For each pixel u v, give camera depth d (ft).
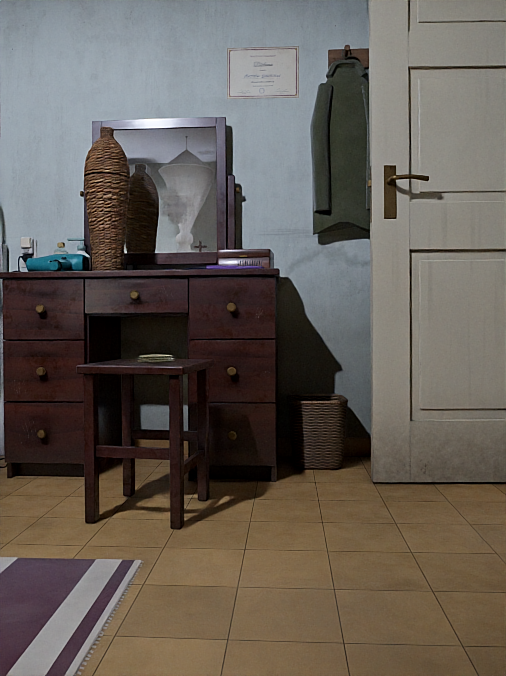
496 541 4.641
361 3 7.634
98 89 7.887
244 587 3.863
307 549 4.515
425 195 6.321
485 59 6.239
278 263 7.751
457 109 6.278
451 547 4.527
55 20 7.916
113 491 6.136
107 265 6.737
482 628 3.307
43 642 3.153
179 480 4.957
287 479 6.580
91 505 5.130
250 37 7.738
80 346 6.535
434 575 4.022
